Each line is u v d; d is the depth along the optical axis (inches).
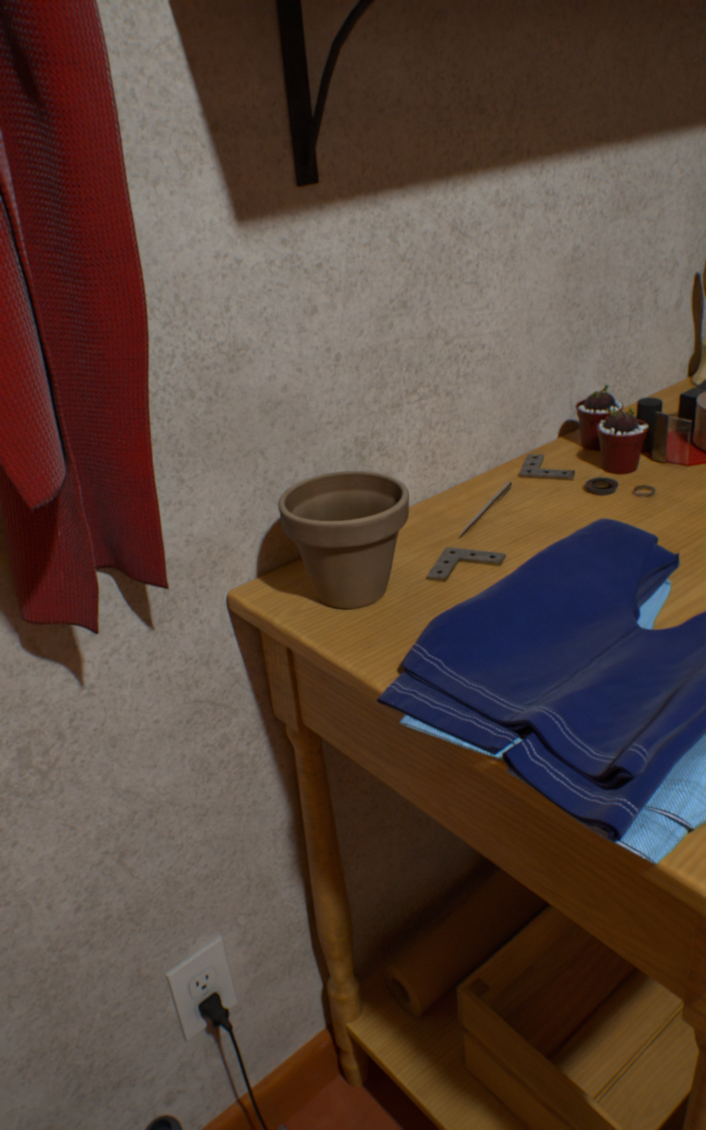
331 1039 48.71
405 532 37.27
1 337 20.92
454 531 36.97
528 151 37.24
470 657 27.97
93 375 25.93
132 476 27.60
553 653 28.06
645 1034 44.25
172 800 36.39
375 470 37.61
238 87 28.32
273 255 31.11
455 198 35.54
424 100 33.05
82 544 25.96
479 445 41.33
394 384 36.71
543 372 42.56
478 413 40.57
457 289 37.22
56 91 21.33
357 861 45.83
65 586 27.34
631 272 44.38
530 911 49.44
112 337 25.15
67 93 21.40
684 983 24.32
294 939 44.60
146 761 34.86
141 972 38.48
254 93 28.73
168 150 27.55
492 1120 41.66
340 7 29.67
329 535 29.93
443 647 28.14
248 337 31.55
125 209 23.36
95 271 24.05
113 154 22.59
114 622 31.86
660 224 44.61
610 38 38.14
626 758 22.23
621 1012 45.35
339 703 33.34
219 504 33.09
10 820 31.79
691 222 46.23
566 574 30.10
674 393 48.47
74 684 31.64
